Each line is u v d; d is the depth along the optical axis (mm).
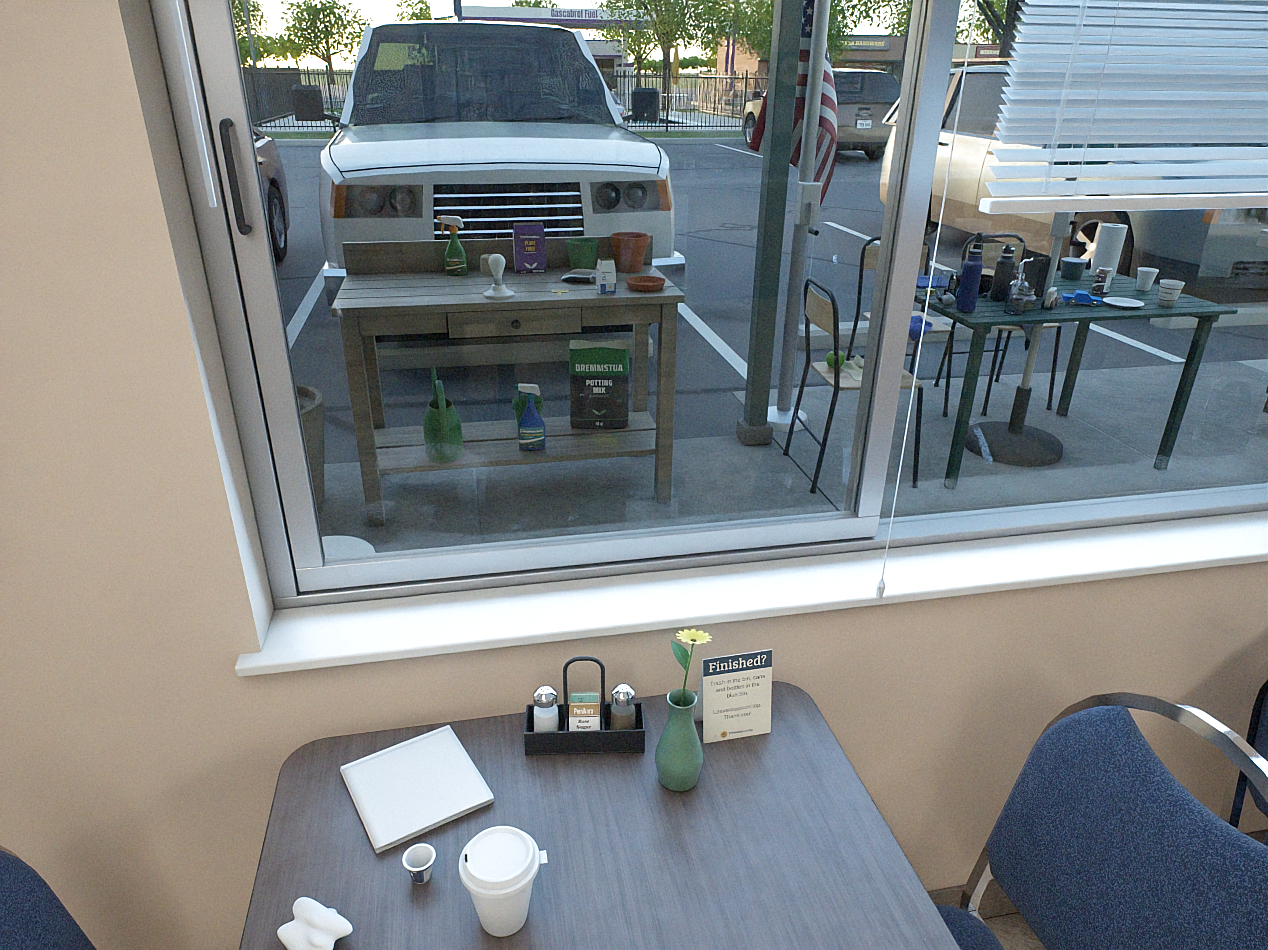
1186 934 948
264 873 981
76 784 1195
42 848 1230
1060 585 1410
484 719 1217
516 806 1074
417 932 916
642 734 1146
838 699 1421
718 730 1177
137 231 912
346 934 892
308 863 994
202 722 1193
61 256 908
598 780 1114
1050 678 1503
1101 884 1058
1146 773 1017
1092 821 1079
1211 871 927
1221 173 1099
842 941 911
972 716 1505
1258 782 918
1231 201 1114
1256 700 1304
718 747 1171
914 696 1454
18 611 1069
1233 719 1658
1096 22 983
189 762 1217
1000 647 1444
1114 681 1540
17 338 934
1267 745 1318
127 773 1204
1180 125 1056
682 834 1037
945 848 1651
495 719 1217
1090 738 1094
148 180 894
